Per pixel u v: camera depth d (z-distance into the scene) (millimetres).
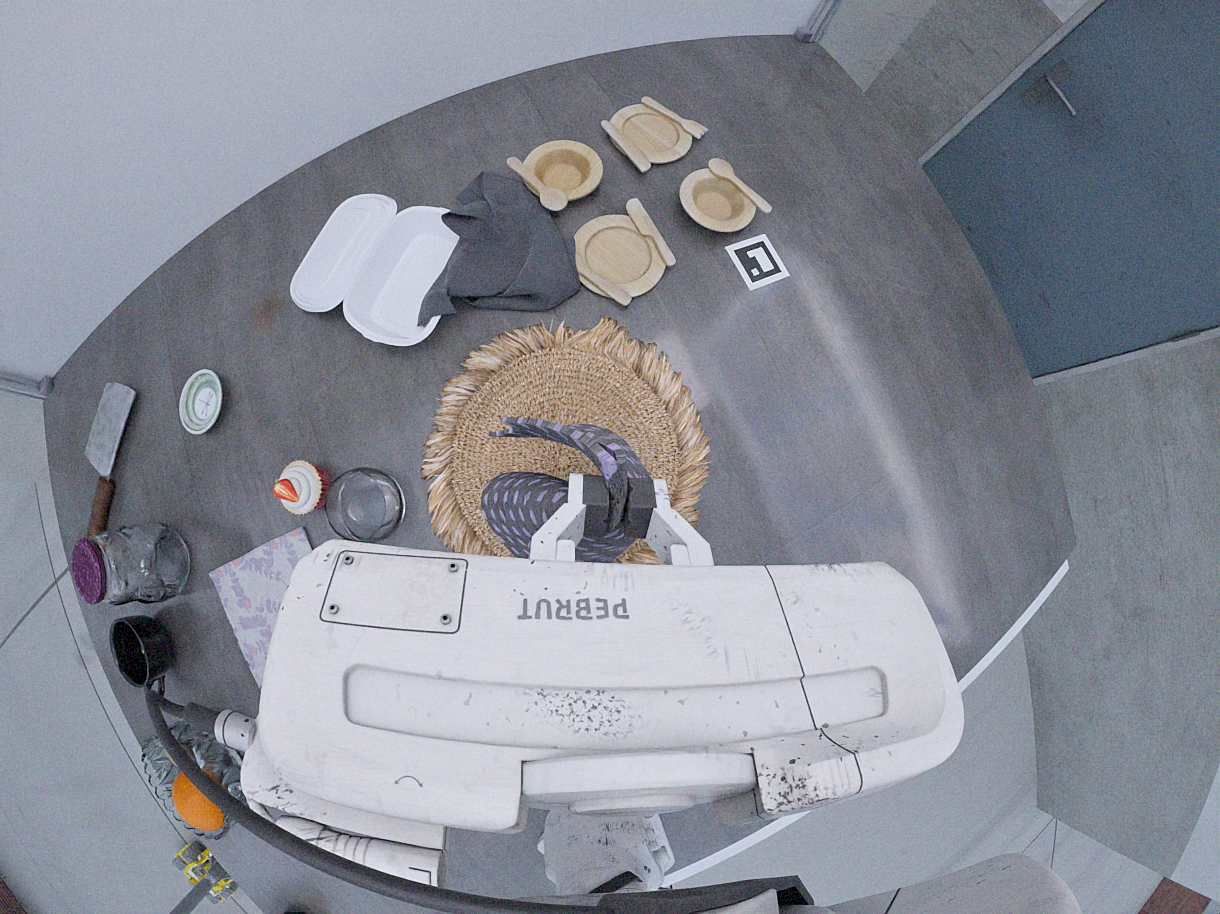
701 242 603
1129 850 682
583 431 212
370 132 562
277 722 73
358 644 95
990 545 622
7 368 307
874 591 127
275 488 432
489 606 110
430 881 64
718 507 569
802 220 630
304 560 109
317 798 72
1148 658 824
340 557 112
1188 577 657
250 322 514
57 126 154
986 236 1100
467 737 85
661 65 636
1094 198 672
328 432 518
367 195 527
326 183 546
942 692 94
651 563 549
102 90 178
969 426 636
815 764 77
